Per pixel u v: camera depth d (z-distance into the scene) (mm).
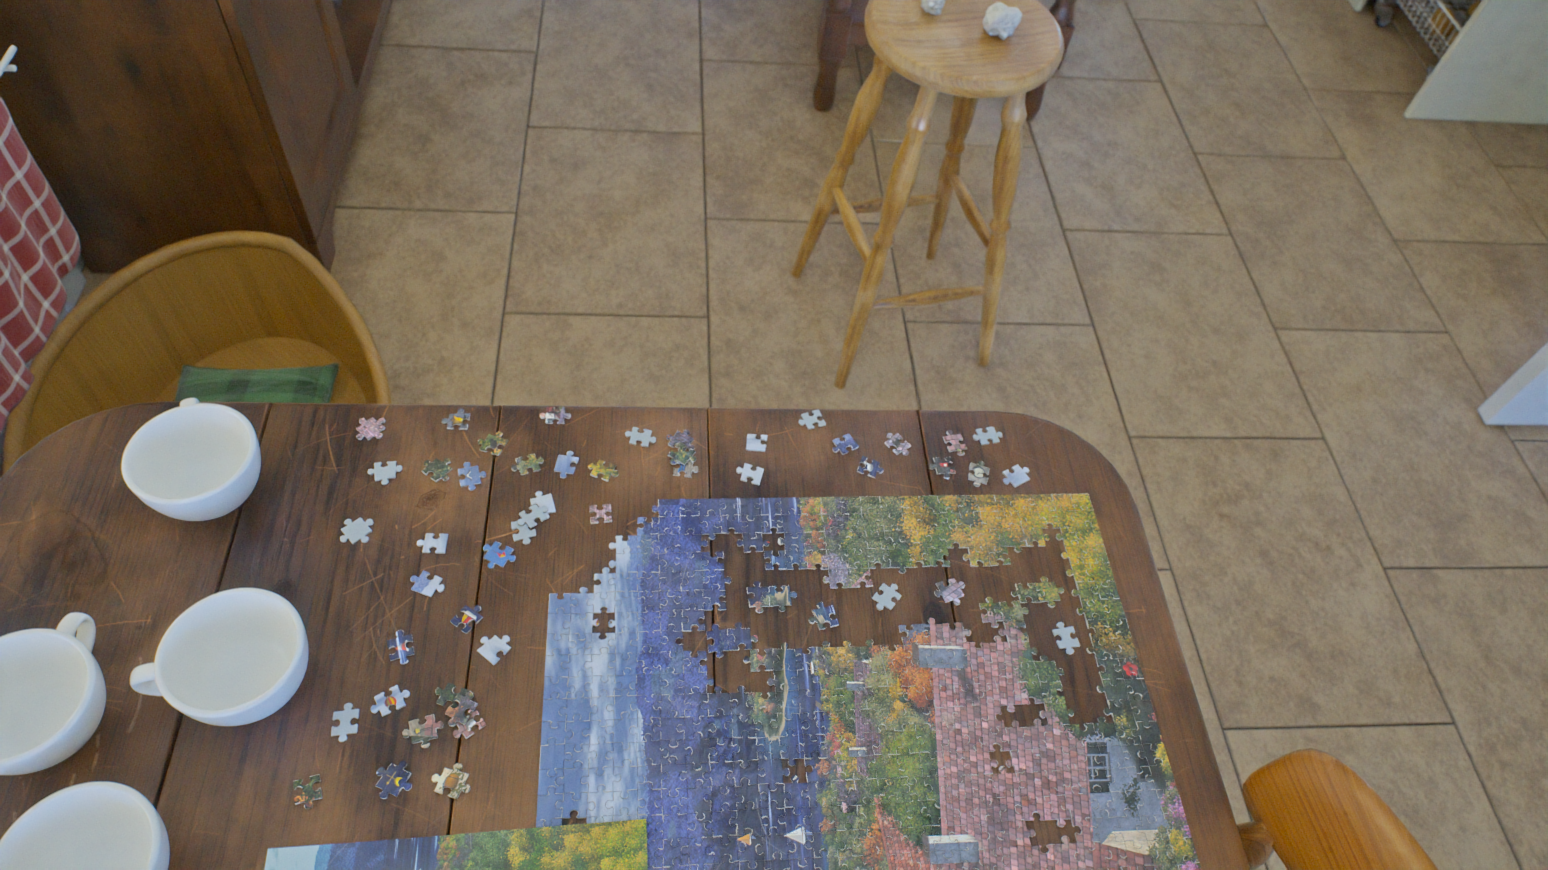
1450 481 1984
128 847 690
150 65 1630
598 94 2443
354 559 839
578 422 940
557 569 850
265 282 1817
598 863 716
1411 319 2243
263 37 1698
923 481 937
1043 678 831
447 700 776
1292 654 1731
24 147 1239
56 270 1325
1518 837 1580
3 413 1201
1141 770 793
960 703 812
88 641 759
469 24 2559
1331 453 2003
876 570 878
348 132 2145
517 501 885
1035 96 2477
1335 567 1842
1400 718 1680
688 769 762
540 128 2350
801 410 973
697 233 2196
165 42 1599
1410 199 2493
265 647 780
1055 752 796
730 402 1936
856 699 806
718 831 738
